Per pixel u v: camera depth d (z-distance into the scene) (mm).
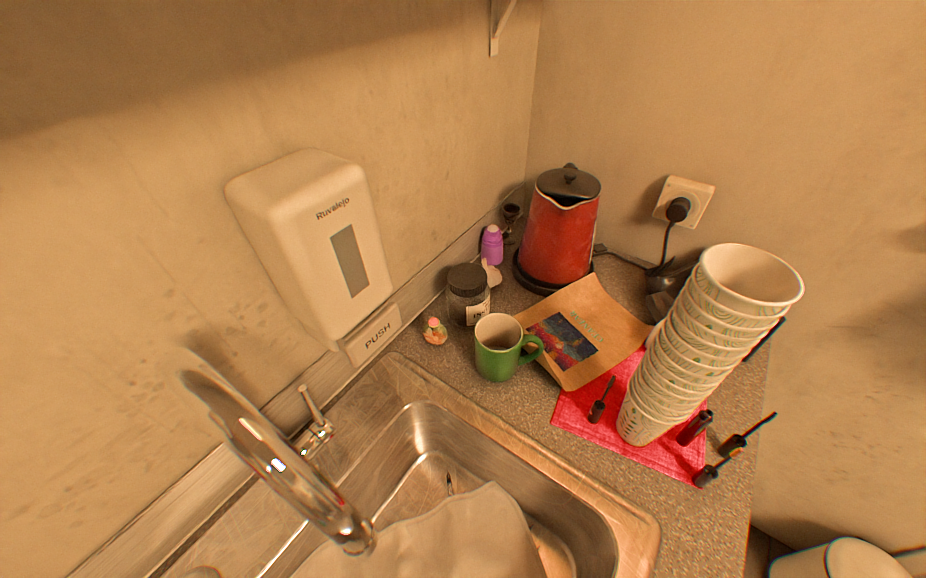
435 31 480
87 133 254
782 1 499
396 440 597
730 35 548
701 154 663
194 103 297
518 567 552
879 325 663
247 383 453
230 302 392
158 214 307
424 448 683
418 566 551
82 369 305
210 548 450
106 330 309
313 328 425
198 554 446
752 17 524
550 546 590
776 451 974
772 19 514
